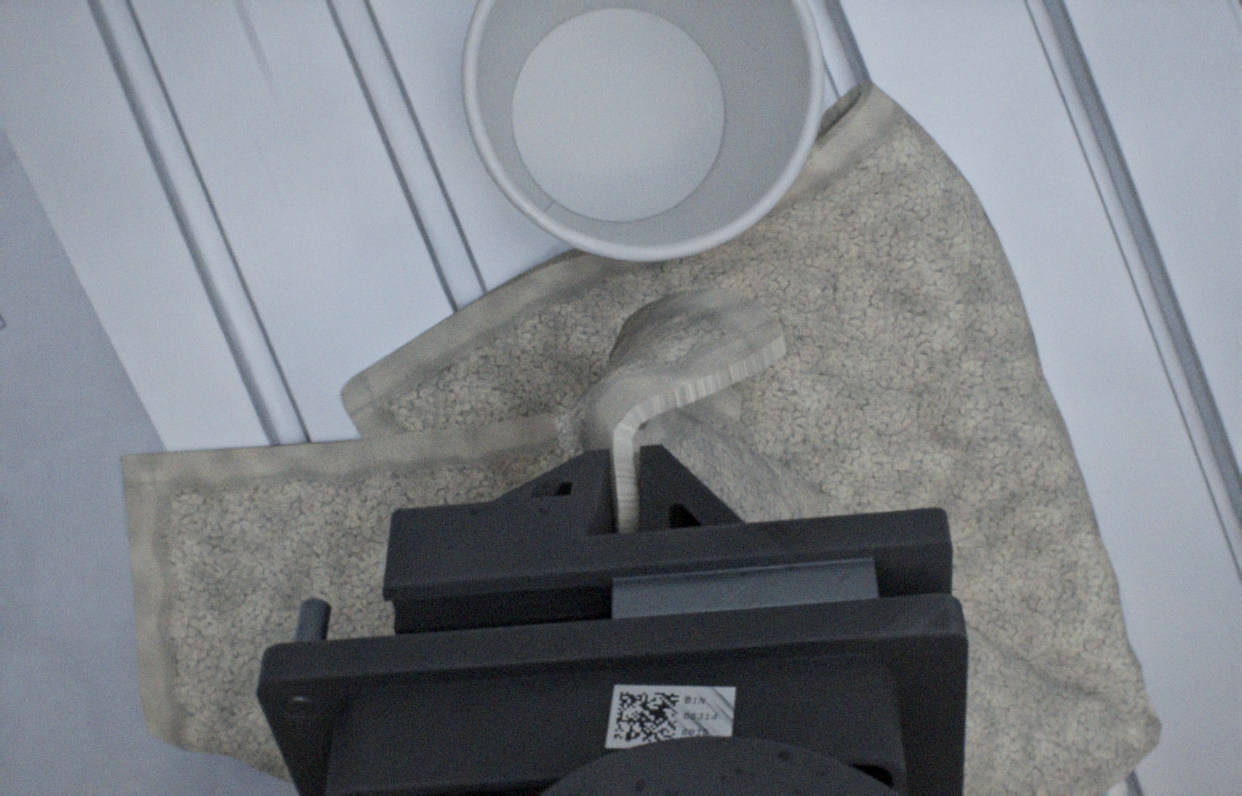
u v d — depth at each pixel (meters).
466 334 0.475
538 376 0.478
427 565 0.278
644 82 0.472
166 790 0.482
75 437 0.475
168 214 0.473
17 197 0.470
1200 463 0.498
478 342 0.475
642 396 0.334
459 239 0.491
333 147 0.475
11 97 0.468
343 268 0.477
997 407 0.470
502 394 0.478
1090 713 0.471
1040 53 0.487
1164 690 0.500
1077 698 0.473
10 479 0.474
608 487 0.322
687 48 0.472
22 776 0.479
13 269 0.471
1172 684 0.500
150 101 0.483
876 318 0.463
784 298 0.463
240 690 0.468
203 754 0.482
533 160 0.472
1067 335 0.492
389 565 0.279
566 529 0.280
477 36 0.387
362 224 0.477
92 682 0.479
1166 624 0.499
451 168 0.478
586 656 0.261
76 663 0.478
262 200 0.475
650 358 0.346
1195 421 0.508
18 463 0.474
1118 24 0.488
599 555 0.275
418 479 0.474
